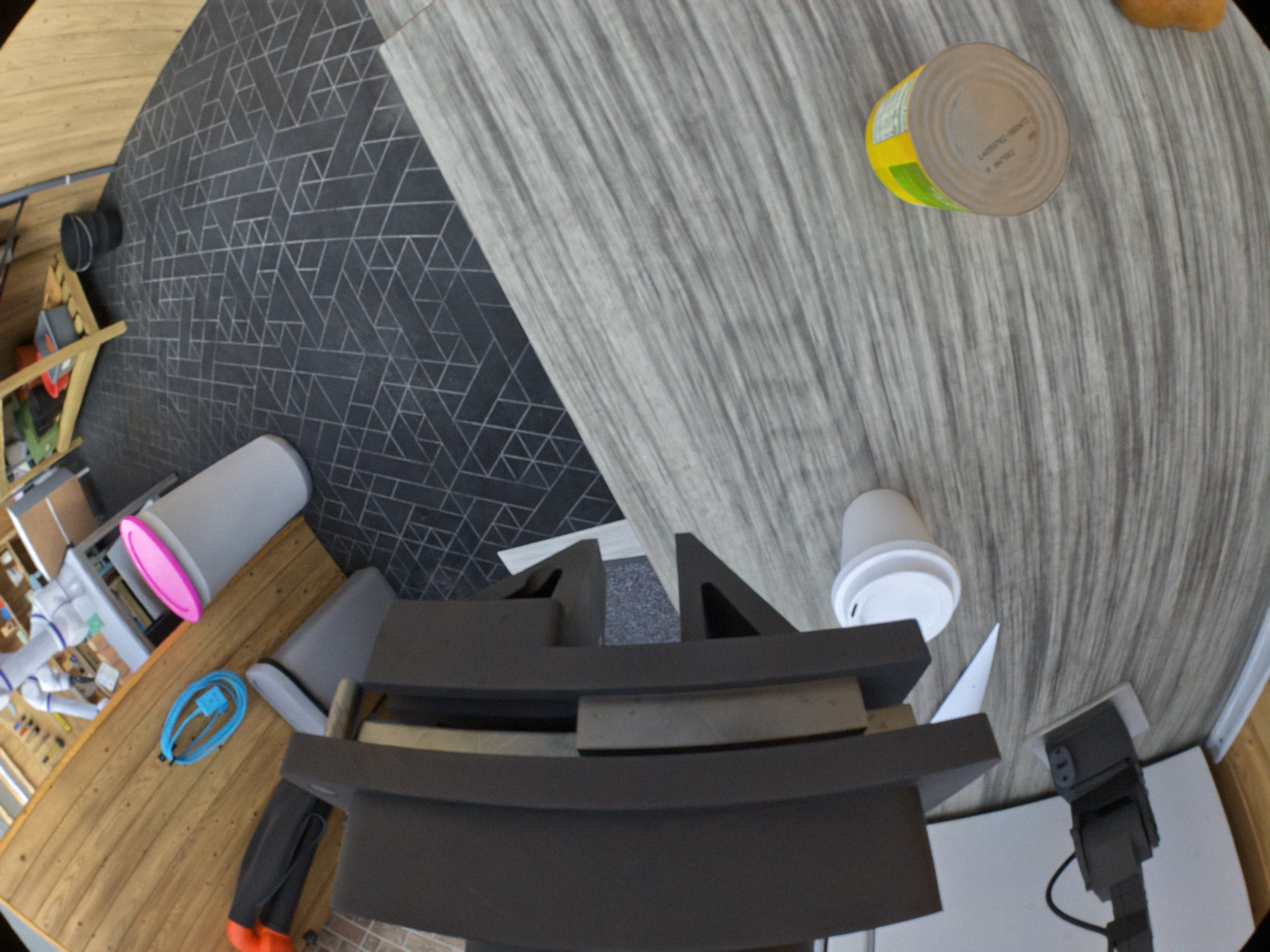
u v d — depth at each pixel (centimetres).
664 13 22.7
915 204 25.0
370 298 138.5
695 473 38.3
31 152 79.2
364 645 183.4
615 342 34.5
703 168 27.4
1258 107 11.6
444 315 136.2
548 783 5.9
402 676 7.2
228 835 124.5
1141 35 14.0
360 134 112.2
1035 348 27.2
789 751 5.9
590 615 10.7
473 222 32.1
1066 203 22.0
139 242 147.0
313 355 154.4
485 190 30.8
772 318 31.2
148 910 83.5
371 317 141.8
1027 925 36.4
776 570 41.1
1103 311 24.4
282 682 144.2
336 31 96.0
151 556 126.5
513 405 146.1
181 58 101.8
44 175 94.9
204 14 92.3
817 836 5.3
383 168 116.6
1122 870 25.2
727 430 35.9
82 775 86.6
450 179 30.8
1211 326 21.4
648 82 25.2
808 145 25.2
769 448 35.8
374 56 99.6
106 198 138.6
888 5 19.4
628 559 164.1
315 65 102.1
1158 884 28.9
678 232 29.8
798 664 6.8
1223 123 14.1
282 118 112.1
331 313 144.2
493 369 141.6
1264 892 16.9
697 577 11.3
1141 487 28.9
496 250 32.9
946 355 29.3
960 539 35.5
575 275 32.7
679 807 5.5
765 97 24.3
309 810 135.8
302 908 134.4
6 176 75.4
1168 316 22.6
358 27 95.1
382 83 103.6
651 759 6.0
